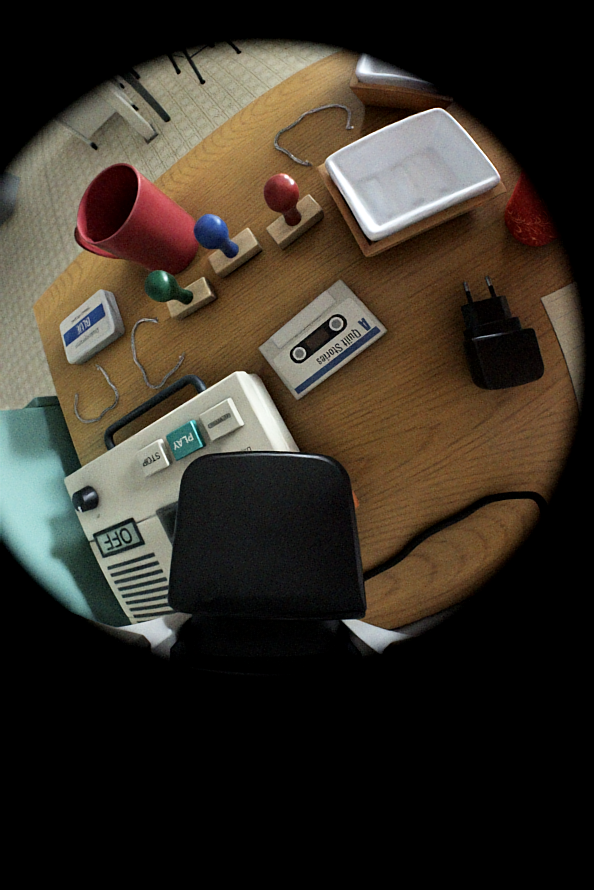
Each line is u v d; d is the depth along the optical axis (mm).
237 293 292
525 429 199
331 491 69
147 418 322
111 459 263
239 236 273
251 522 64
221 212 304
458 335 222
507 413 205
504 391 207
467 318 202
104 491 265
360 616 55
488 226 216
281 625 56
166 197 260
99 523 266
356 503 202
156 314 326
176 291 253
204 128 1231
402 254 240
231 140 307
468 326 203
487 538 202
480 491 208
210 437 221
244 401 220
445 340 225
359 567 59
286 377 258
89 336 336
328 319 248
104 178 246
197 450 231
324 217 265
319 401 257
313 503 67
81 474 277
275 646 53
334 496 68
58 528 327
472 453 212
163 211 250
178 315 296
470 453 213
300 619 55
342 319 244
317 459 74
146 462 241
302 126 278
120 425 300
